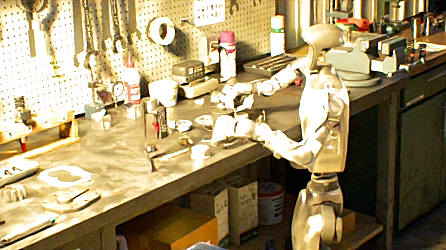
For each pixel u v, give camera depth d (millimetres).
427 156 4146
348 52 3563
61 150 2888
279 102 3349
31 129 2816
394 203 4008
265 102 3355
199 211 3628
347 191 4166
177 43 3578
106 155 2825
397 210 4011
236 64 3994
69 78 3154
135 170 2681
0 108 2937
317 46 2652
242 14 3882
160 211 3520
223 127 2615
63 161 2783
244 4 3880
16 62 2955
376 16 4936
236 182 3720
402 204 4024
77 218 2340
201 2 3648
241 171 4178
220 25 3775
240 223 3706
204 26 3692
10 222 2329
